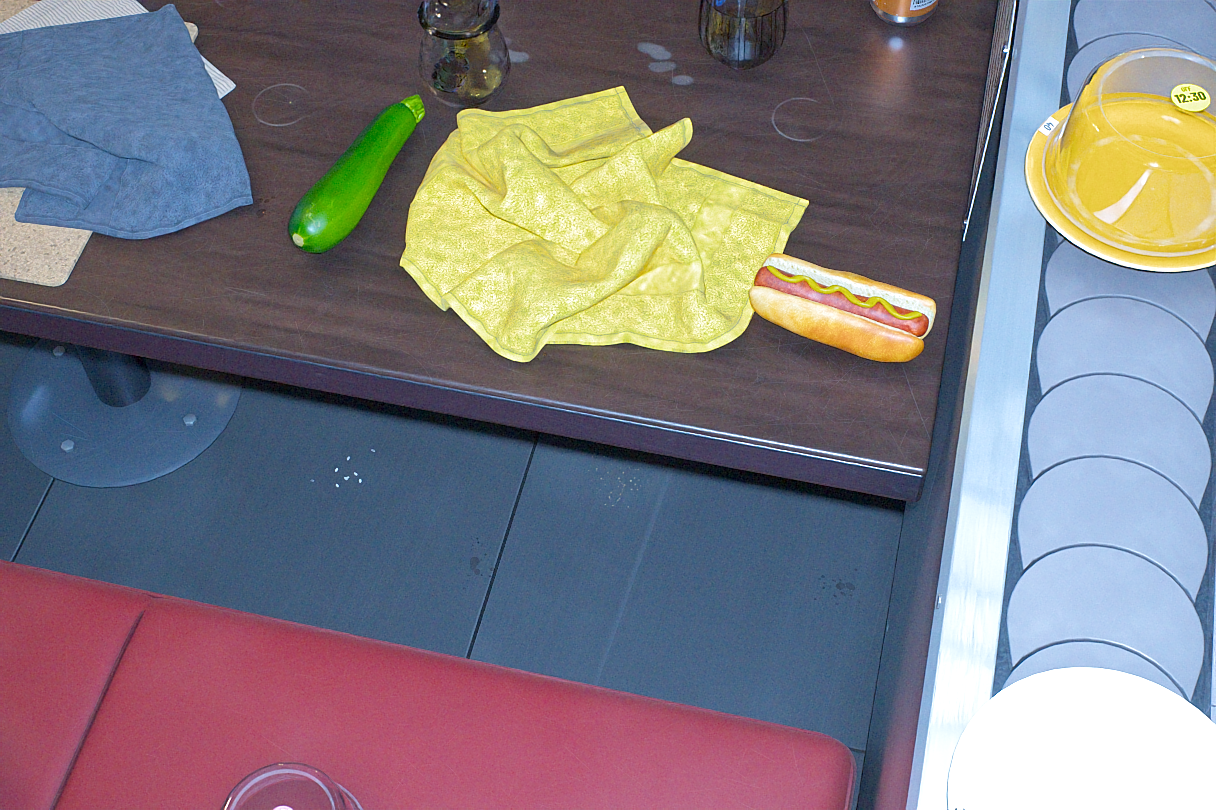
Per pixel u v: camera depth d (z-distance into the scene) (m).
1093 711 0.845
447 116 1.559
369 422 2.266
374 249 1.466
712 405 1.364
